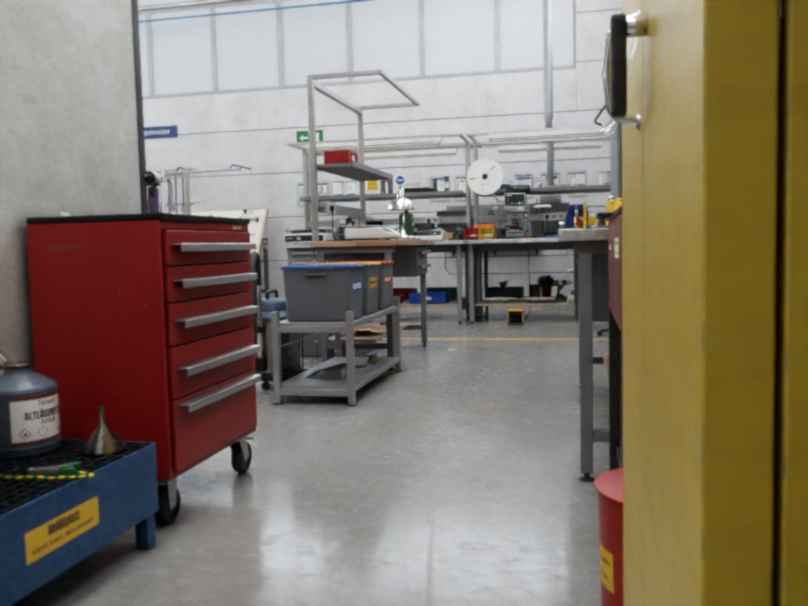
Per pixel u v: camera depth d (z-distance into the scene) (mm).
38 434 2064
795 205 478
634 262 1078
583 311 2642
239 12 10903
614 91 870
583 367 2656
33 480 1835
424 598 1827
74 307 2315
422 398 4209
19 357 2334
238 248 2649
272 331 4118
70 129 2578
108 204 2784
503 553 2081
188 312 2374
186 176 8494
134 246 2256
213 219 2551
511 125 10301
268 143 11057
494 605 1784
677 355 622
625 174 1260
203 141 11271
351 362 4036
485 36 10334
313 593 1868
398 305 5074
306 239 8322
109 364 2304
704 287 497
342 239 5678
